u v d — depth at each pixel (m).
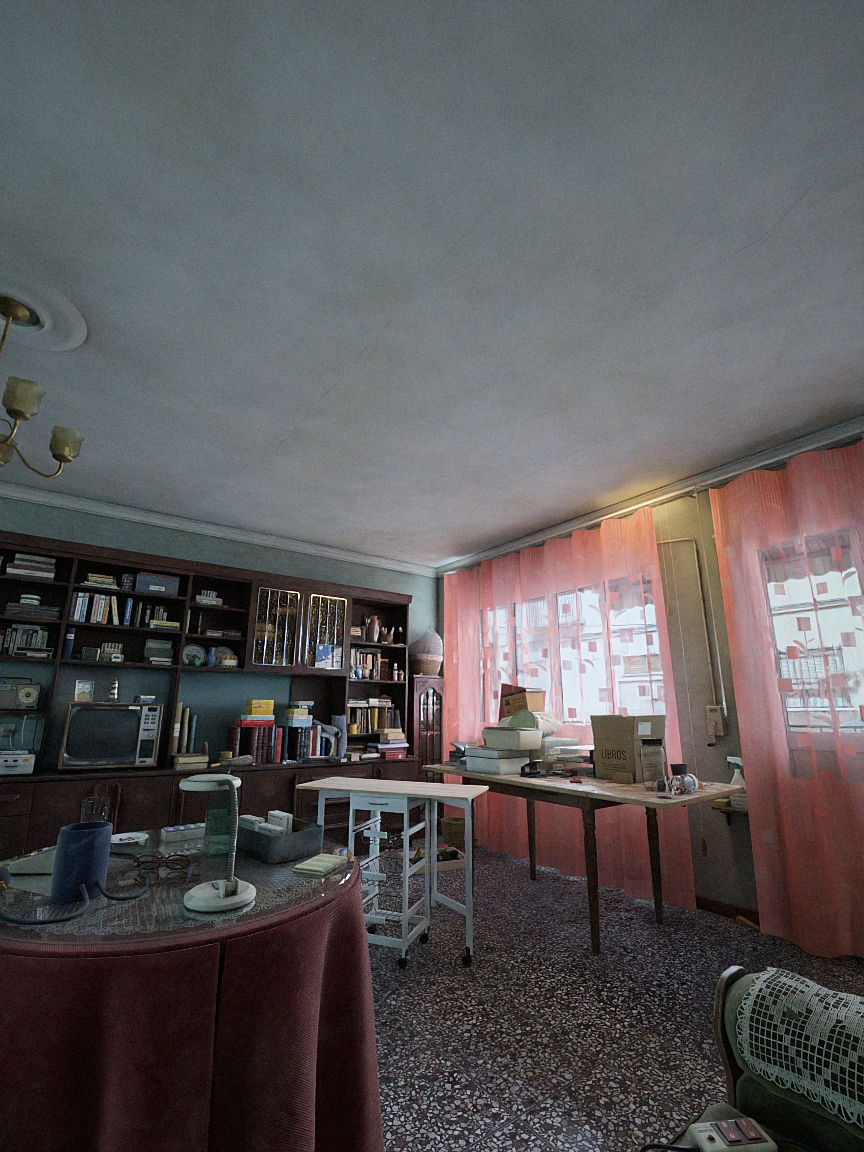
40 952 0.800
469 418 2.627
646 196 1.456
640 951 2.360
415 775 4.348
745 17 1.044
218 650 3.973
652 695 3.168
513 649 4.146
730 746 2.888
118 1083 0.767
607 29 1.076
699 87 1.180
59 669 3.400
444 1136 1.306
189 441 2.859
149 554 3.610
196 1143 0.789
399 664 4.823
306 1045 0.920
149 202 1.476
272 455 3.021
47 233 1.567
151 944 0.842
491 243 1.621
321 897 1.078
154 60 1.131
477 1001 1.956
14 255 1.643
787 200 1.452
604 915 2.791
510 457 3.035
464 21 1.068
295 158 1.359
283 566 4.514
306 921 0.993
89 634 3.529
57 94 1.190
